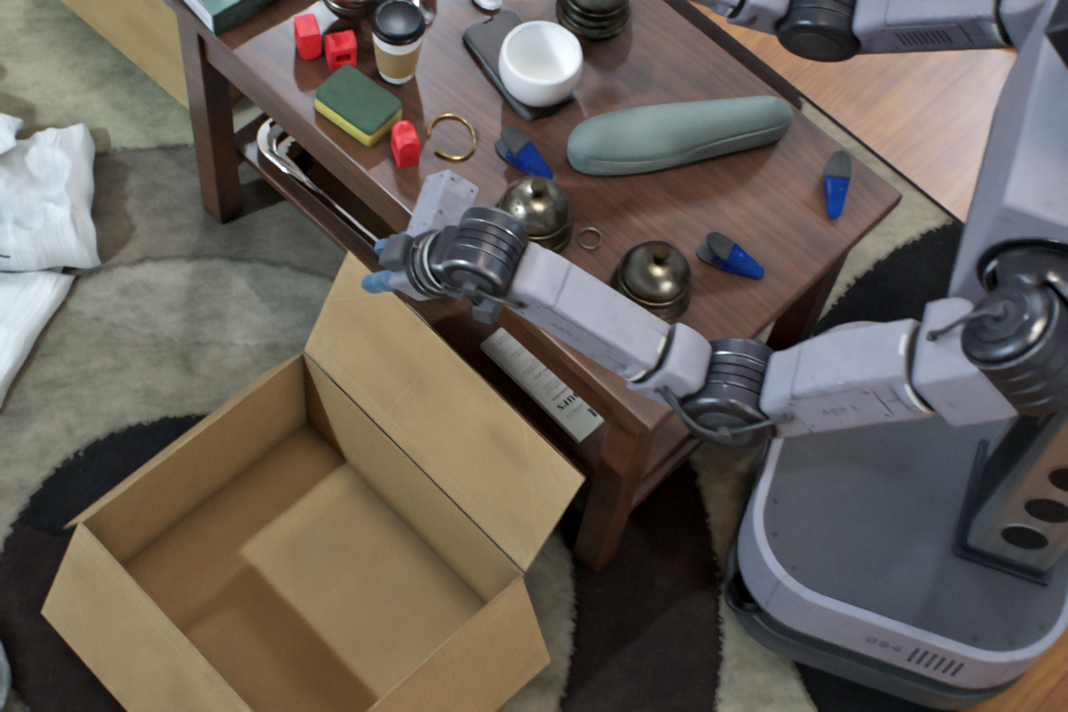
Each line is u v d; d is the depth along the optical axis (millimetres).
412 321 2255
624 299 1759
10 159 2691
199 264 2696
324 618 2443
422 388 2284
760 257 2143
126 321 2637
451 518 2356
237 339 2641
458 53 2246
